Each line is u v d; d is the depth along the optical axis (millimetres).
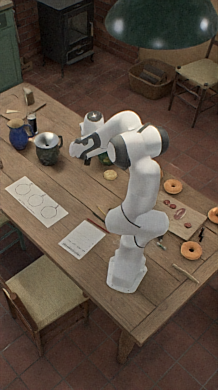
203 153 3219
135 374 2111
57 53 3869
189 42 934
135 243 1441
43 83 3996
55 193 1964
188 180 3028
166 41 929
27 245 2696
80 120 2340
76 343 2236
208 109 3600
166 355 2169
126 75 4033
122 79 3988
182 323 2285
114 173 2018
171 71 3772
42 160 2046
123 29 965
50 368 2152
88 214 1865
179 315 2318
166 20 916
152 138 1147
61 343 2240
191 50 3522
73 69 4145
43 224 1838
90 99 3786
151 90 3613
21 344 2246
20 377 2128
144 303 1555
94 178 2020
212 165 3123
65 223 1836
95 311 2358
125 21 960
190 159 3180
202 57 3475
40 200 1934
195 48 3477
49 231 1809
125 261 1549
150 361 2152
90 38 3938
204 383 2066
